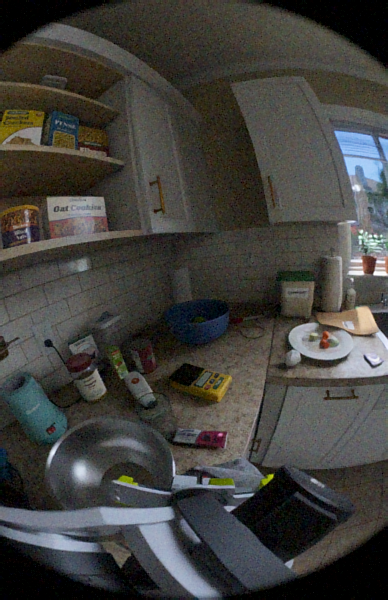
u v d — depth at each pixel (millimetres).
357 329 538
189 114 706
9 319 387
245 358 598
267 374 496
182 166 671
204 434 324
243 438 308
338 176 417
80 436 264
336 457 432
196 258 1166
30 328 451
